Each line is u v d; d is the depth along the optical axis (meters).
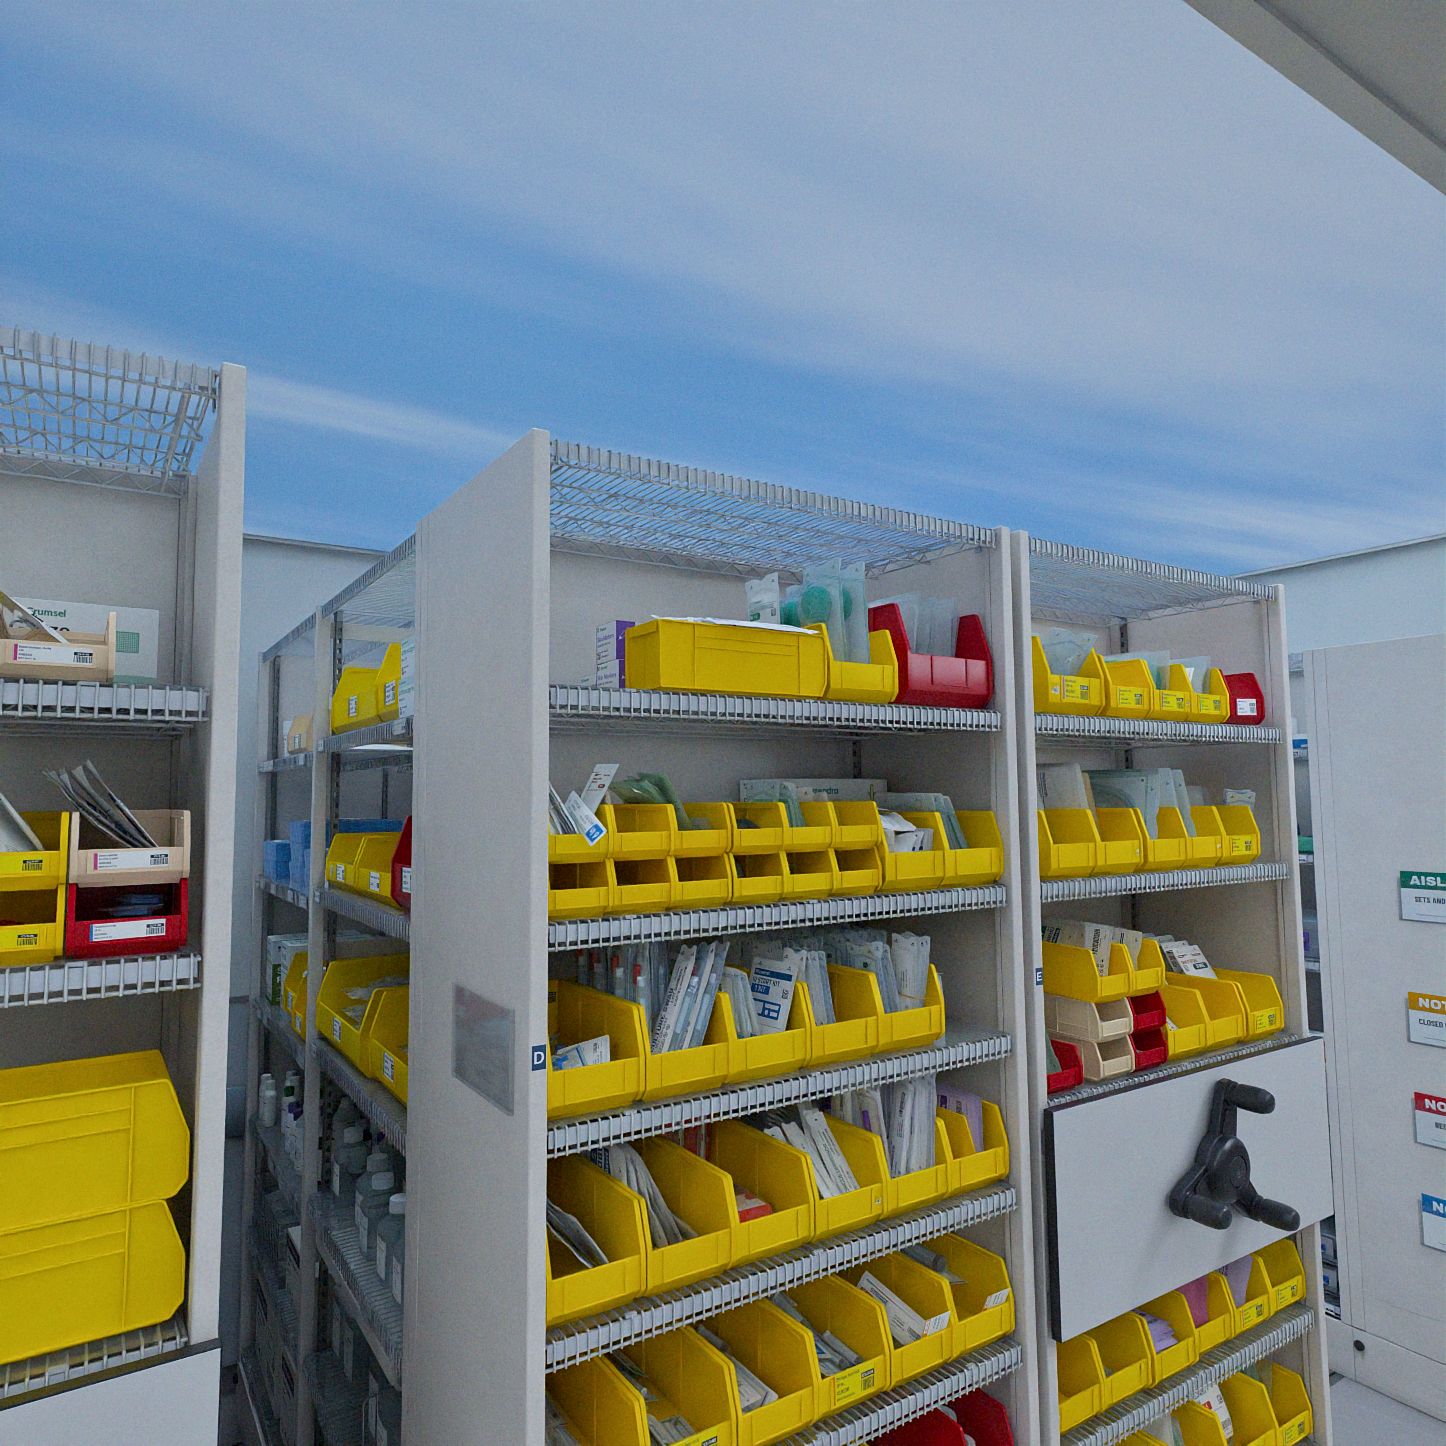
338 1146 2.602
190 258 1.612
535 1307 1.192
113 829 1.064
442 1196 1.467
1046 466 2.665
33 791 1.325
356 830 2.835
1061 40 1.162
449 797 1.506
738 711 1.426
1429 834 3.009
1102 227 1.544
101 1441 0.926
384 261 1.623
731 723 1.953
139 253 1.597
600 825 1.264
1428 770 3.017
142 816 1.171
